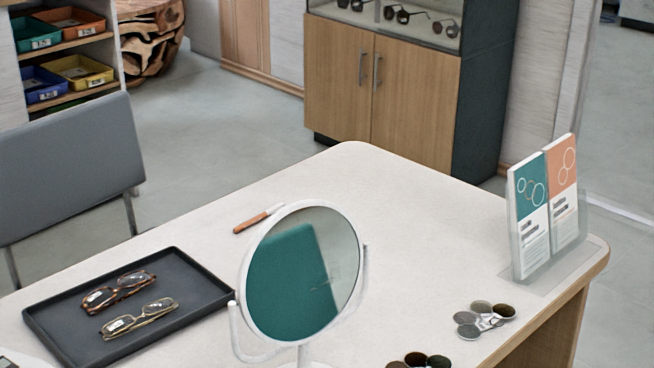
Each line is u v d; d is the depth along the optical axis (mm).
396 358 1223
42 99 2727
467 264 1451
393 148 3194
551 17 2935
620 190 3228
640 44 4886
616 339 2398
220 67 4476
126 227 2950
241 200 1655
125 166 1941
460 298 1360
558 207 1448
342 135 3382
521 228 1363
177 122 3799
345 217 1059
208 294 1354
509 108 3207
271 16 4036
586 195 3189
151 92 4136
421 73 2954
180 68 4457
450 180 1740
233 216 1598
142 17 4005
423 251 1489
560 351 1655
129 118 1924
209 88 4192
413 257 1471
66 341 1243
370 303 1346
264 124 3785
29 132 1726
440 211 1620
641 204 3128
